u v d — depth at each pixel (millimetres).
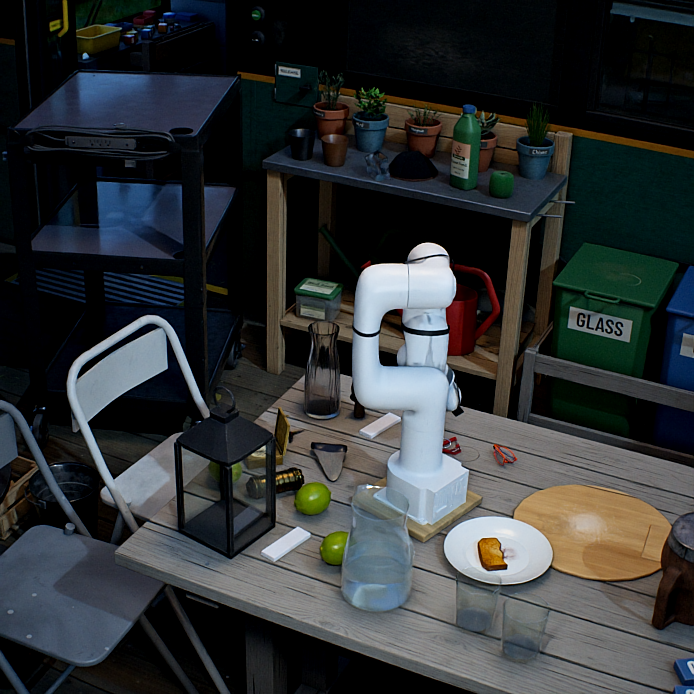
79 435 3832
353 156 3923
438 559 2151
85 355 2687
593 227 3971
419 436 2187
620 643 1957
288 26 4161
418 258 2103
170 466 2891
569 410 3810
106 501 2758
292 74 4232
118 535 2784
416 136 3881
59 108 3484
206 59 5761
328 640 1983
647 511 2285
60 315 4587
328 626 1980
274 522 2215
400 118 4025
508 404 3857
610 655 1930
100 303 4258
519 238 3588
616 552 2168
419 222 4261
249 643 2435
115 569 2531
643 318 3548
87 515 3223
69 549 2584
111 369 2802
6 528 3315
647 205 3852
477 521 2227
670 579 1941
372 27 4020
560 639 1964
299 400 2636
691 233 3823
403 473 2234
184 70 5594
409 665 1924
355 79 4130
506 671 1893
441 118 3958
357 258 4442
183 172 3298
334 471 2373
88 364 3857
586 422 3801
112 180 4034
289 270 4602
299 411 2595
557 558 2149
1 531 3298
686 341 3515
